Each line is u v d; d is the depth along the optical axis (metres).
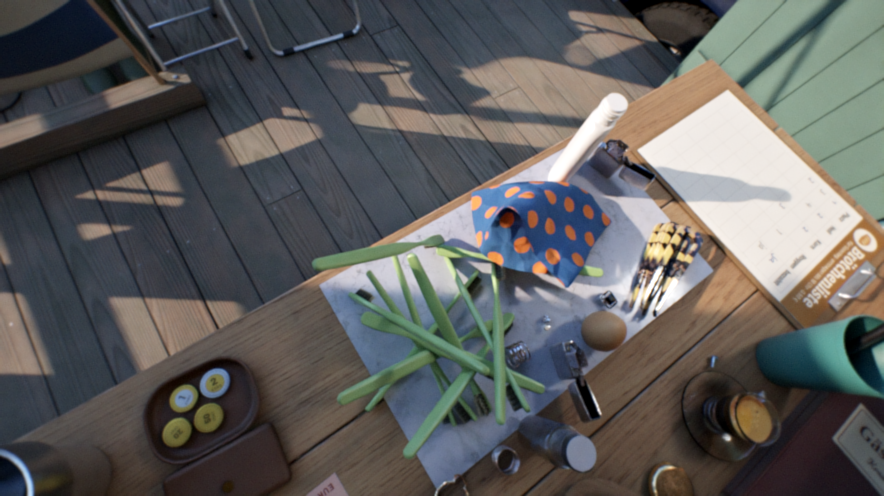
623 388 0.412
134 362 1.154
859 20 1.100
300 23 1.680
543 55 1.802
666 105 0.562
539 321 0.425
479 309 0.421
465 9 1.839
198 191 1.361
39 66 1.083
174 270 1.259
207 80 1.521
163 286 1.237
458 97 1.653
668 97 0.568
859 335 0.389
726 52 1.429
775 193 0.526
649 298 0.443
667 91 0.572
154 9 1.605
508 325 0.398
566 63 1.803
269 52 1.605
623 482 0.381
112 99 1.307
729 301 0.465
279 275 1.296
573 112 1.707
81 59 1.132
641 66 1.860
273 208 1.375
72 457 0.295
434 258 0.434
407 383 0.385
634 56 1.877
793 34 1.240
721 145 0.543
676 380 0.423
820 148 1.296
